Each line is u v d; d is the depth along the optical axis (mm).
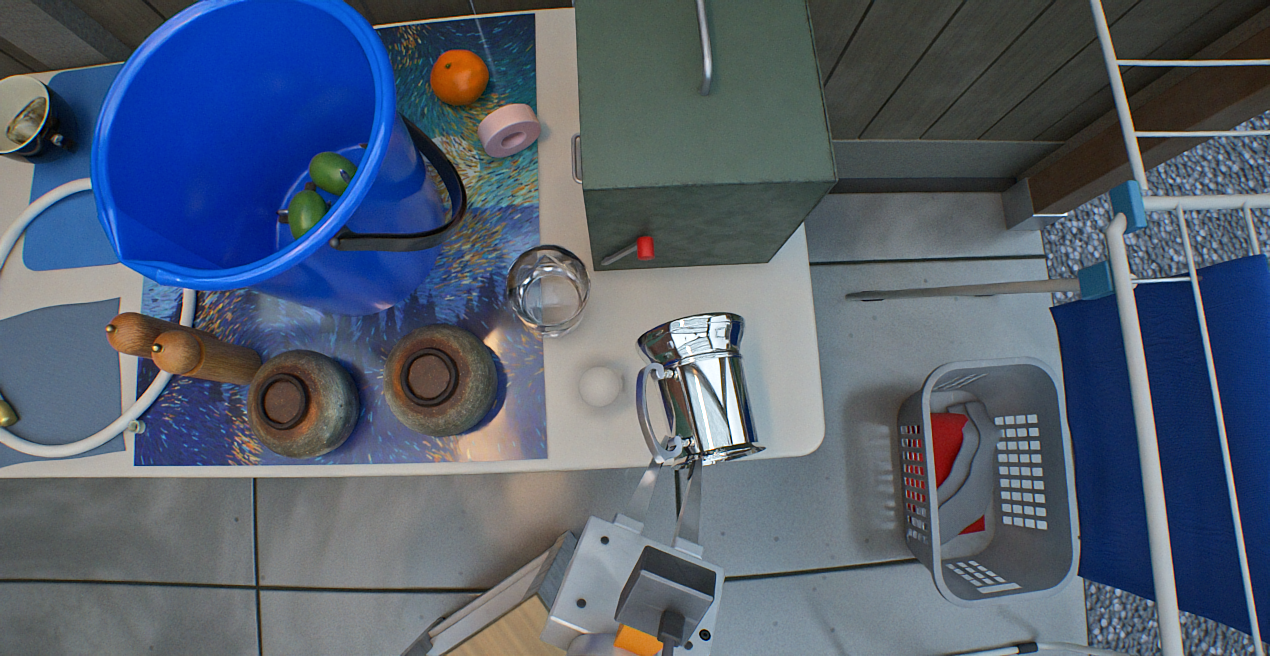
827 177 468
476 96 713
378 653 1316
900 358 1407
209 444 677
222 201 608
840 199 1468
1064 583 1101
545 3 824
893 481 1364
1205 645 1292
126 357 697
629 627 328
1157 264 1443
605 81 483
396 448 675
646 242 578
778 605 1325
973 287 856
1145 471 493
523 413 680
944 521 1320
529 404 681
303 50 545
